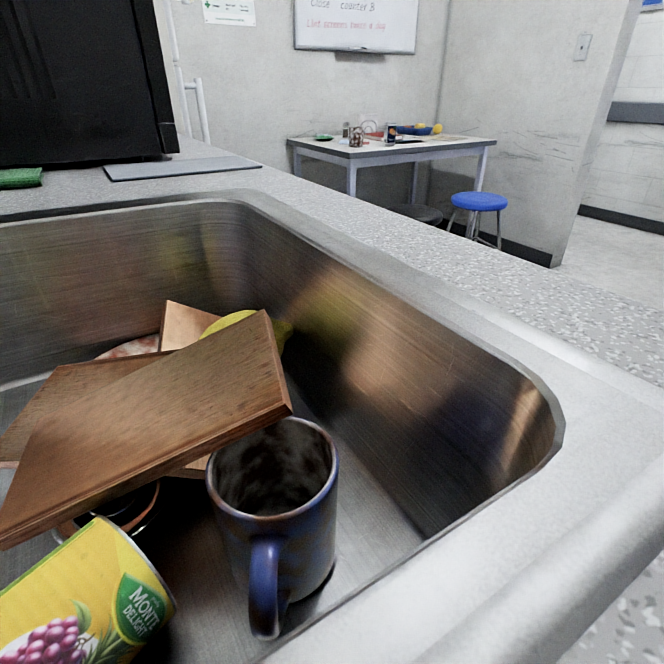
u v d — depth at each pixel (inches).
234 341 11.83
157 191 20.90
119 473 9.79
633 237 126.45
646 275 101.16
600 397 7.04
